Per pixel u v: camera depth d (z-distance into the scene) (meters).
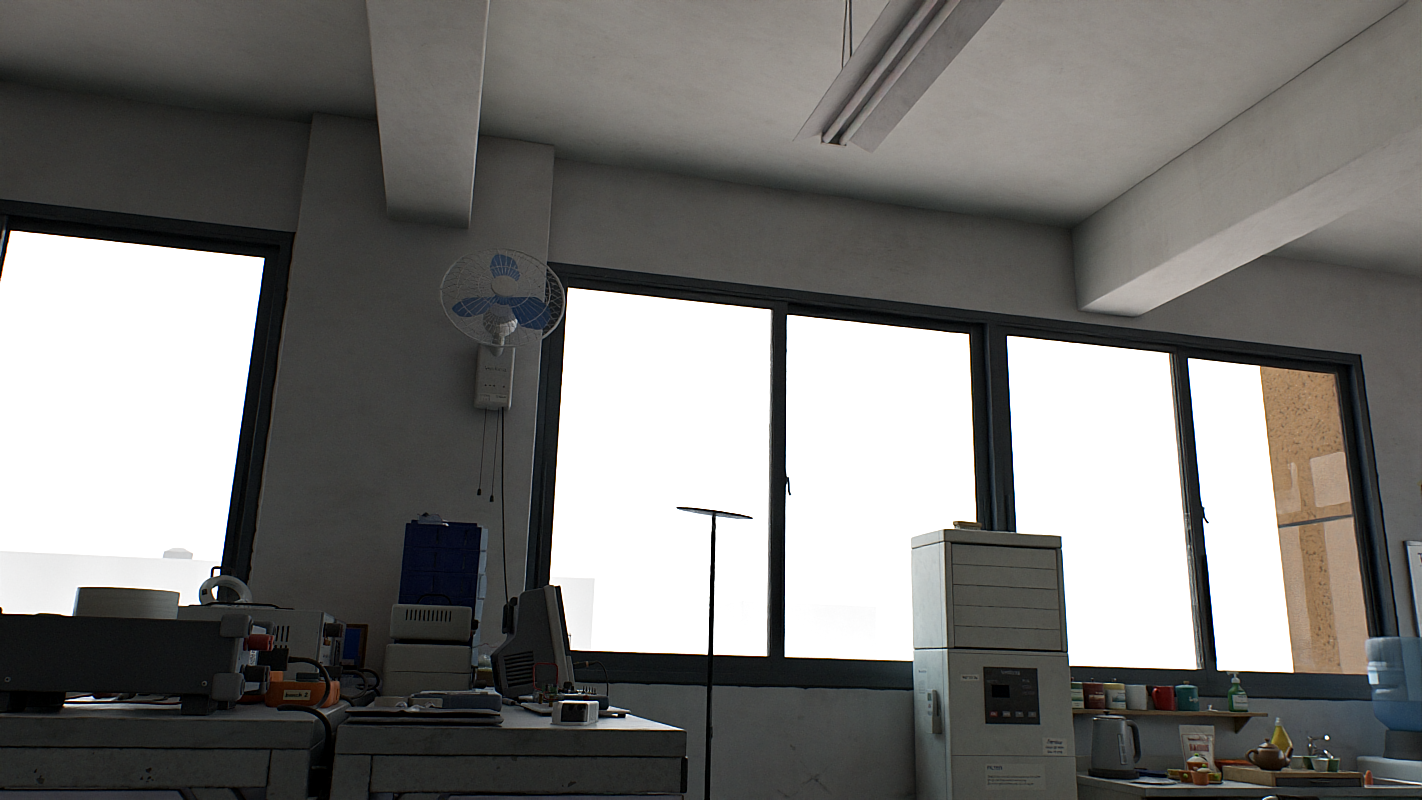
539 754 1.195
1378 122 3.207
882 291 4.485
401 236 3.919
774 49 3.481
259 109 3.953
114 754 1.095
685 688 3.883
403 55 2.857
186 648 1.174
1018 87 3.666
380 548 3.636
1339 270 5.131
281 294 3.872
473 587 2.280
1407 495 4.903
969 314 4.565
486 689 2.847
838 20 3.317
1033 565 3.987
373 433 3.723
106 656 1.152
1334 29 3.293
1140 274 4.277
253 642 1.221
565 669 1.974
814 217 4.491
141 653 1.162
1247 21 3.265
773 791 3.871
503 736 1.190
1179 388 4.759
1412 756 4.258
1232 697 4.340
